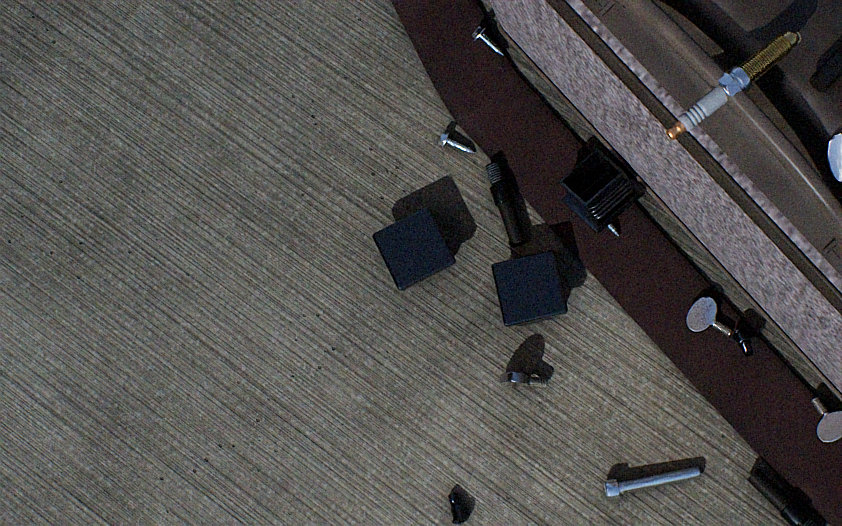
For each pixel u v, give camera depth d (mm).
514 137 1288
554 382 1256
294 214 1298
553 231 1276
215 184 1308
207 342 1287
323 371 1275
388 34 1315
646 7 984
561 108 1291
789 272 1062
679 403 1245
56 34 1342
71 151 1324
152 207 1310
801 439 1229
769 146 963
